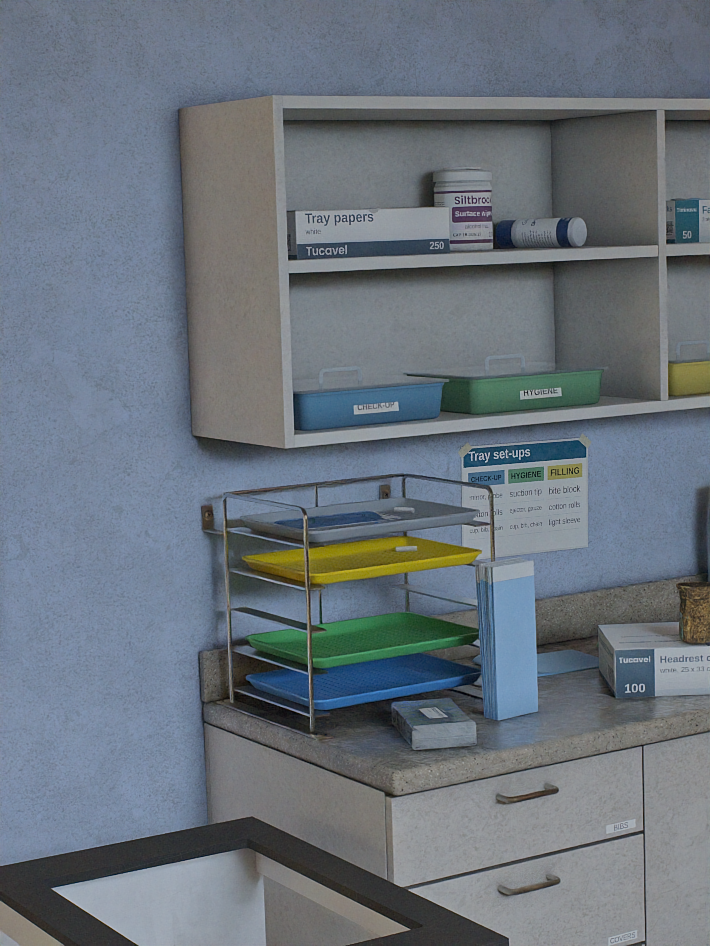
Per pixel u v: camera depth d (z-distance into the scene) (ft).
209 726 11.885
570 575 13.326
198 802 11.973
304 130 11.937
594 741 10.894
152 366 11.578
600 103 11.817
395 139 12.278
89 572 11.474
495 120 12.659
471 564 11.592
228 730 11.685
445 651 12.749
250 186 10.926
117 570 11.566
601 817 11.055
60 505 11.345
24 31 11.003
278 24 11.831
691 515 13.844
